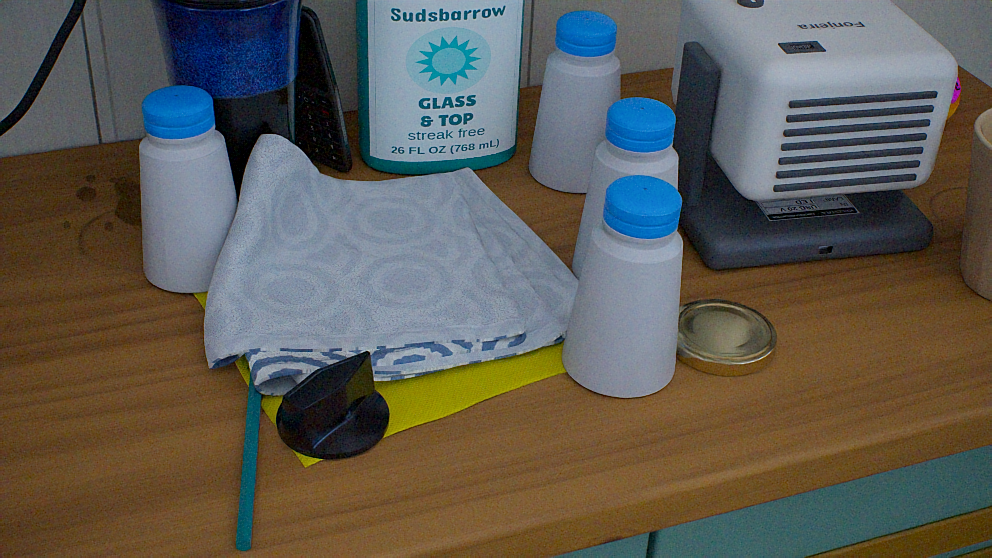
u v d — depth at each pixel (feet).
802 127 2.426
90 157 2.888
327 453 2.111
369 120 2.813
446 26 2.680
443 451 2.149
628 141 2.369
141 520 1.995
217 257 2.455
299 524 2.001
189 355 2.329
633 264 2.146
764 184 2.483
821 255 2.634
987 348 2.438
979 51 3.762
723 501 2.162
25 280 2.497
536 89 3.245
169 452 2.121
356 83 3.111
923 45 2.457
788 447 2.189
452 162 2.865
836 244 2.625
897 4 3.561
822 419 2.252
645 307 2.185
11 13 2.734
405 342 2.306
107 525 1.983
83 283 2.496
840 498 2.342
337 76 3.083
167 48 2.452
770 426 2.232
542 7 3.176
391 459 2.128
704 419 2.240
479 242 2.570
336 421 2.132
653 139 2.363
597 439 2.188
